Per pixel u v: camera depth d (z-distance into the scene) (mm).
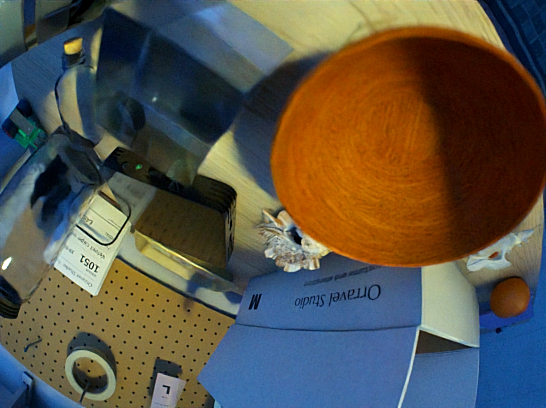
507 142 64
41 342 193
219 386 203
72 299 279
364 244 126
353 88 84
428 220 117
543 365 419
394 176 123
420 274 132
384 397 86
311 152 105
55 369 188
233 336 286
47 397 143
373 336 129
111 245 290
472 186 94
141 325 350
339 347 144
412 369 249
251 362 205
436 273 147
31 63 100
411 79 77
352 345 136
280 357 181
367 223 129
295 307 229
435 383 206
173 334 381
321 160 112
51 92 135
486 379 716
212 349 413
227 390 188
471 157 89
